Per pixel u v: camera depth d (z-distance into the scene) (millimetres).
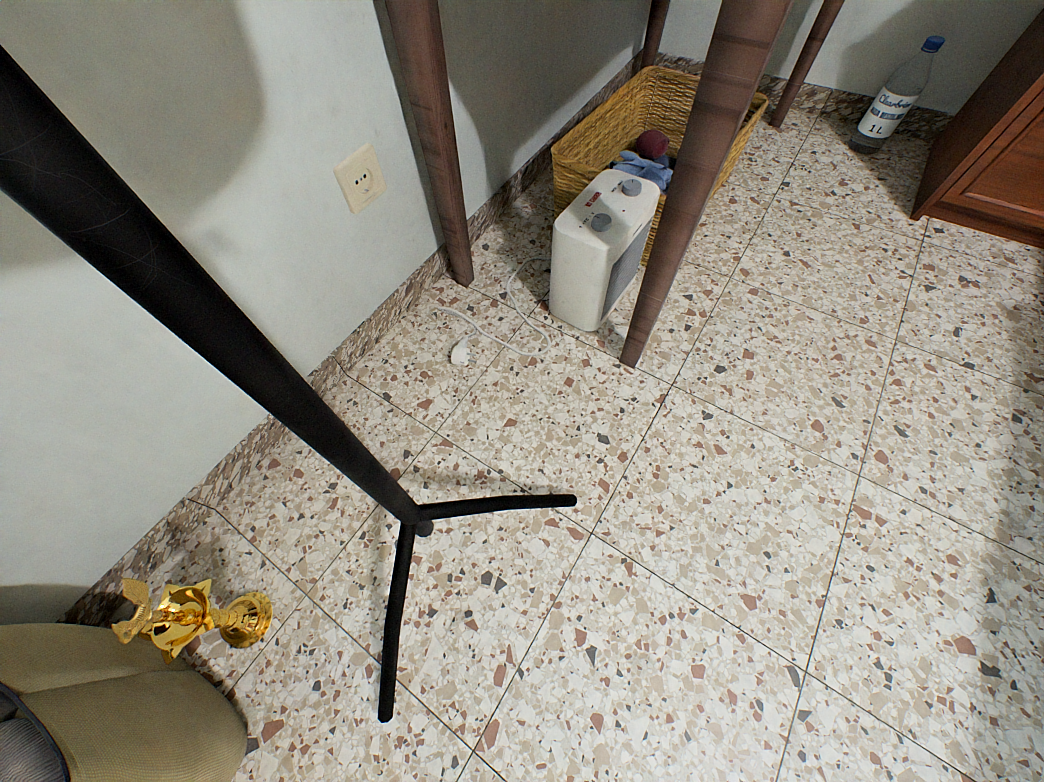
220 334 192
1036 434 732
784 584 638
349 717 587
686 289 946
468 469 761
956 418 755
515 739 564
